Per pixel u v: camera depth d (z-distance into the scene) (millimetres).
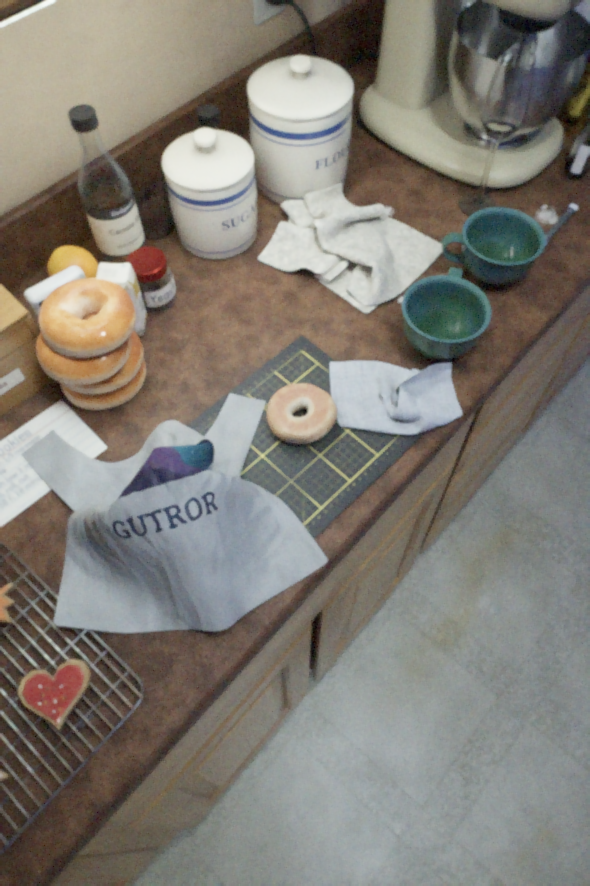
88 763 630
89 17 820
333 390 848
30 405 843
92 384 790
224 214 903
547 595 1644
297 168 966
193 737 773
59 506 770
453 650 1576
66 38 813
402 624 1609
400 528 1053
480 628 1603
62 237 960
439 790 1424
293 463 794
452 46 960
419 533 1274
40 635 678
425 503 1102
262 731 1216
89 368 756
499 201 1039
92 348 737
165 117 991
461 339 806
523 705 1512
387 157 1096
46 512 766
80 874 855
